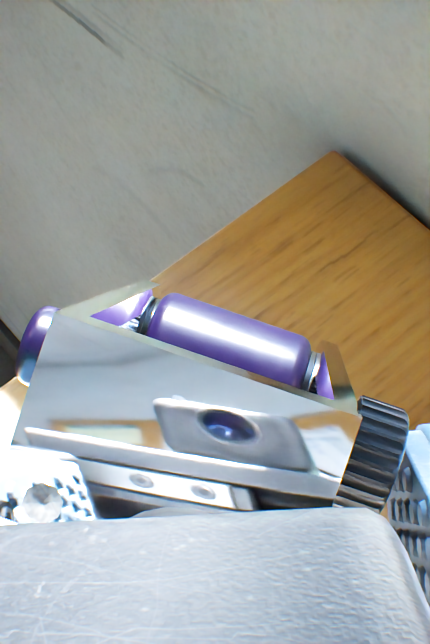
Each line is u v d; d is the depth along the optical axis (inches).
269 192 18.10
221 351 6.76
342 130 14.95
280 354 6.79
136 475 4.45
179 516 2.20
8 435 12.79
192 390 4.42
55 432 4.45
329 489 4.39
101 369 4.43
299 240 14.22
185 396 4.42
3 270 42.34
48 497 2.29
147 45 18.45
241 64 16.14
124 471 4.45
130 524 2.17
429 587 4.32
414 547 4.63
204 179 20.04
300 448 4.40
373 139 14.44
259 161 17.68
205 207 20.86
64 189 28.14
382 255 14.10
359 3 12.82
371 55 13.28
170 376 4.42
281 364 6.76
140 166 22.41
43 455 4.47
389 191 14.93
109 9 18.81
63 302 36.85
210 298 13.76
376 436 4.54
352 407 4.58
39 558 2.04
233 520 2.16
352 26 13.23
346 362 13.29
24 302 42.89
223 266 14.01
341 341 13.44
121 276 28.82
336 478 4.39
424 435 4.99
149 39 18.23
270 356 6.77
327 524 2.12
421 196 14.34
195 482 4.43
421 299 13.75
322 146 15.68
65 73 22.64
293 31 14.40
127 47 19.19
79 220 28.80
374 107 13.94
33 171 29.56
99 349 4.44
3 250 39.86
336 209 14.48
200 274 13.95
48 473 4.48
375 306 13.70
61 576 1.97
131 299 5.88
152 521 2.18
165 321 6.80
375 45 13.09
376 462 4.50
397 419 4.63
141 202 23.76
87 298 33.59
